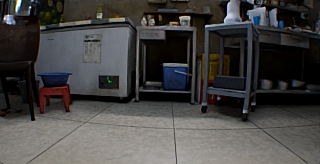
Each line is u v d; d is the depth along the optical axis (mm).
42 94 1130
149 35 1610
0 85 1822
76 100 1684
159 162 623
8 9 1580
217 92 1247
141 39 1662
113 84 1589
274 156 600
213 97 1657
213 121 1128
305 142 679
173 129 985
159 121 1131
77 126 957
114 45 1546
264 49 1941
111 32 1533
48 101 1390
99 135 855
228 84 1242
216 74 1624
